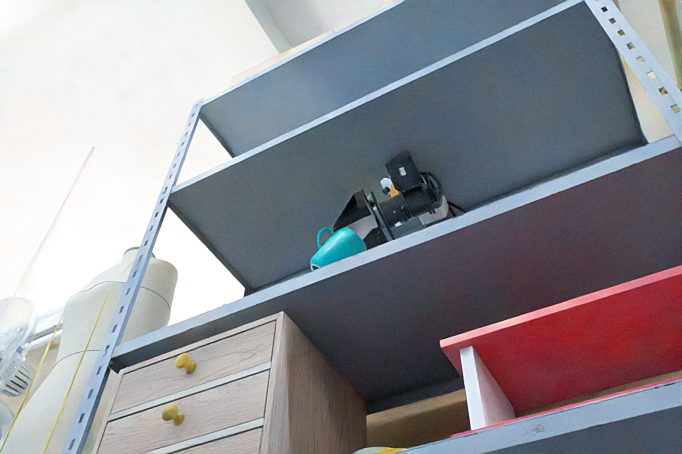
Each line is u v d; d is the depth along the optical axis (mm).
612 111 1420
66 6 3190
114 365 1240
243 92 1883
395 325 1168
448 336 1186
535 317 816
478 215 969
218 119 1947
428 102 1415
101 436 1069
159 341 1214
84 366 1522
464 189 1576
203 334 1197
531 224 997
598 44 1315
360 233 1681
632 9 3139
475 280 1084
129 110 3585
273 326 1041
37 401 1467
